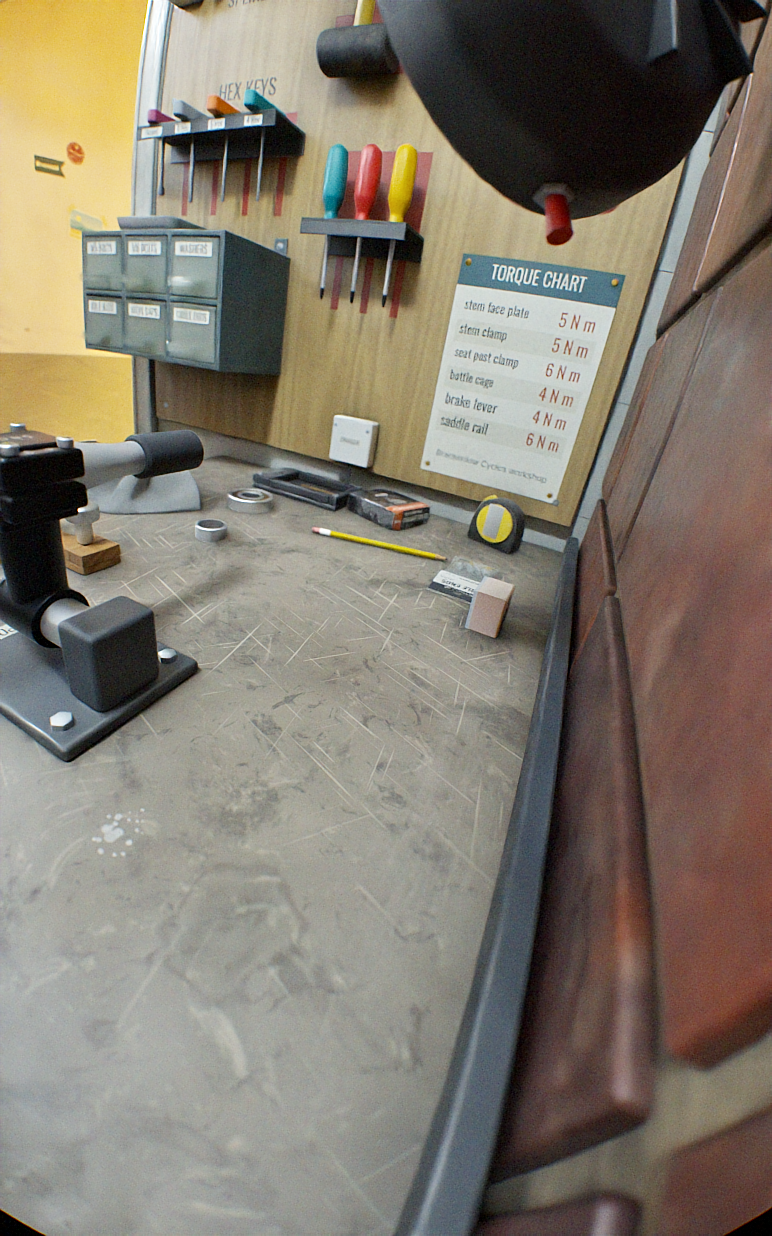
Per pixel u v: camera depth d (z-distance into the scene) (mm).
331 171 548
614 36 126
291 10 526
